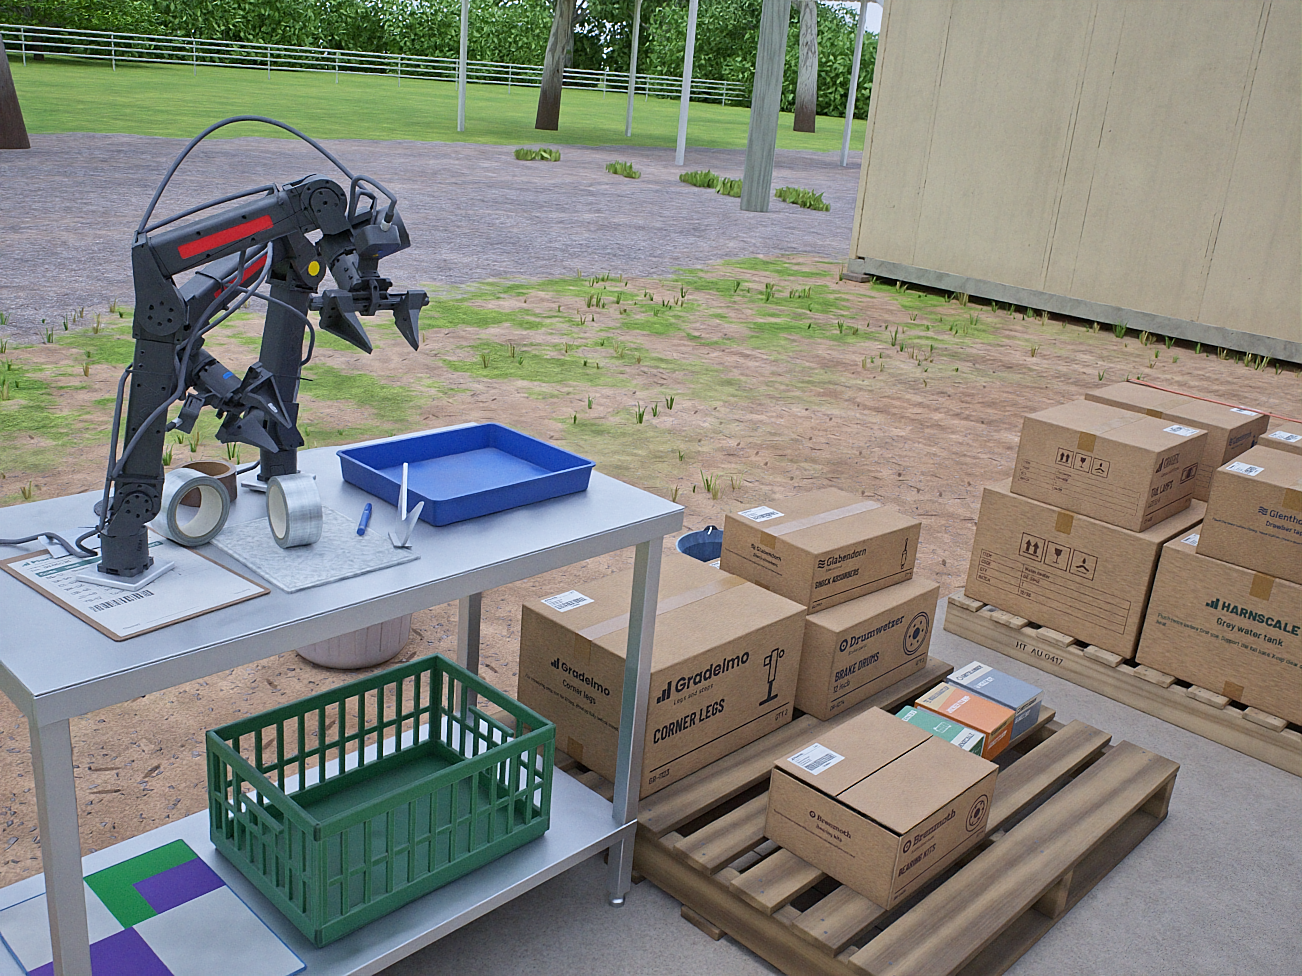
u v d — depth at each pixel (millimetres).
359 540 1843
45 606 1559
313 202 1552
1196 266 8498
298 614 1599
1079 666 3468
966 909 2245
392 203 1499
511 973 2199
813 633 2834
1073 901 2501
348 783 2338
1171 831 2811
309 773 2399
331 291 1527
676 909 2406
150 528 1822
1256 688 3169
